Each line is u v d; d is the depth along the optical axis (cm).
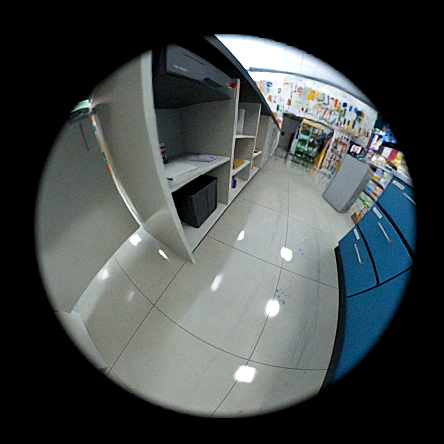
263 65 150.1
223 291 56.2
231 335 39.9
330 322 36.8
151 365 22.0
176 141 60.6
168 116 43.8
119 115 12.7
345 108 134.7
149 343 30.7
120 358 18.0
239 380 22.0
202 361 29.2
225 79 20.9
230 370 26.4
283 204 116.4
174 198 60.6
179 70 9.5
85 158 20.9
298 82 162.4
